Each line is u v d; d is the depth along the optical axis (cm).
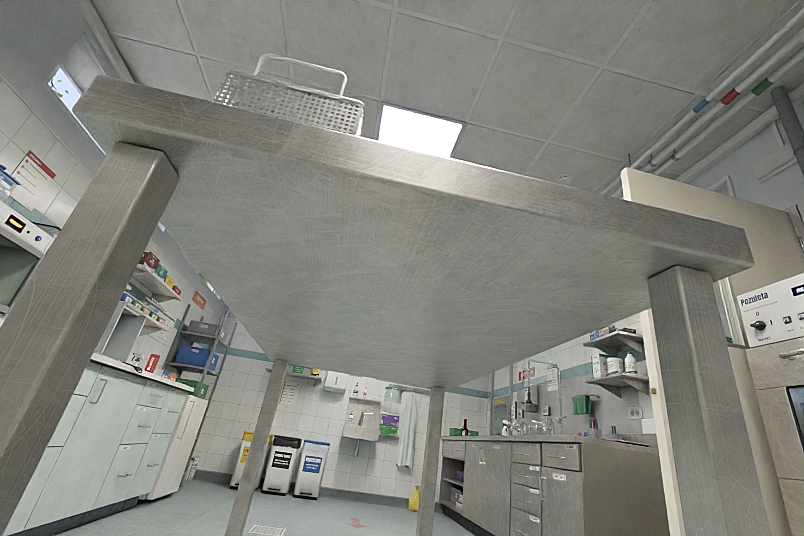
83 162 237.3
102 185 26.7
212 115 28.1
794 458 119.8
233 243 42.0
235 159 28.5
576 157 274.2
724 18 181.6
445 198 29.3
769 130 218.1
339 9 202.6
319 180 29.4
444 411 536.6
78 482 204.1
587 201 31.3
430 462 103.6
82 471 205.6
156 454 289.9
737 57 197.5
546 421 383.2
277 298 57.5
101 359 196.2
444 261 38.9
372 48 220.0
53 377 22.3
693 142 231.0
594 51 204.2
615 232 30.6
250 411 492.8
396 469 495.9
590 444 234.7
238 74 34.3
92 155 243.3
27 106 194.3
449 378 97.9
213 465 461.8
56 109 211.1
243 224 37.6
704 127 237.2
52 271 23.8
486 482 354.6
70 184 230.8
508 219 30.7
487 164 293.2
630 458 235.4
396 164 29.3
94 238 25.1
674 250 31.4
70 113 228.1
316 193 31.1
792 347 126.5
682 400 29.9
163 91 28.2
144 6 216.0
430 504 99.6
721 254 31.6
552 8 188.0
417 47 215.7
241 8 209.4
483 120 255.8
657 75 211.4
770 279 174.9
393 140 282.2
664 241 31.1
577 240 32.0
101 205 26.1
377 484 485.0
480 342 63.9
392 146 30.0
